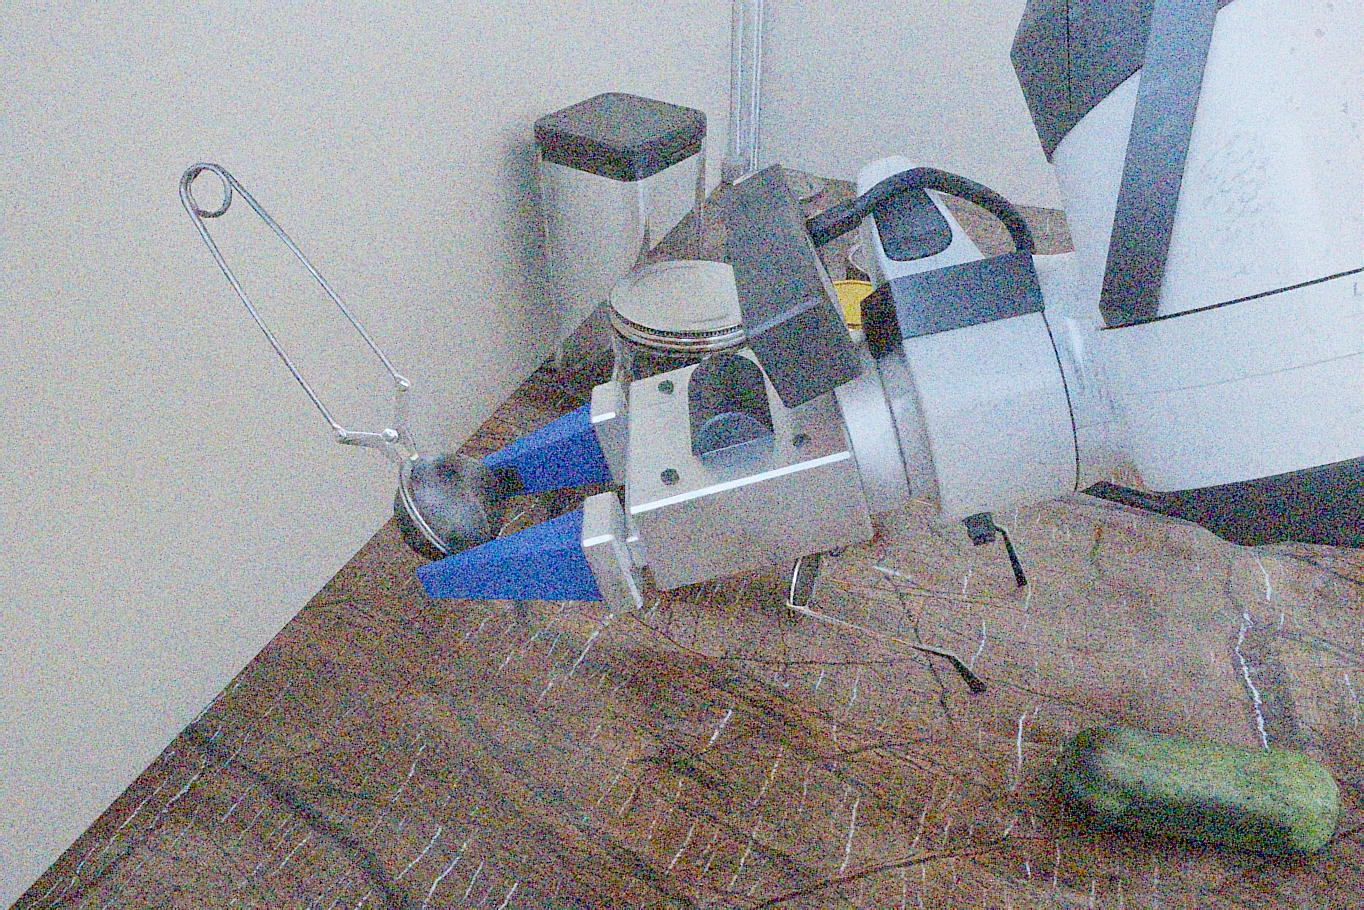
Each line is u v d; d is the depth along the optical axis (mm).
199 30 594
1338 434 275
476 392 953
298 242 702
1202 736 690
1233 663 740
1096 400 367
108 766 643
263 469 716
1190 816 605
